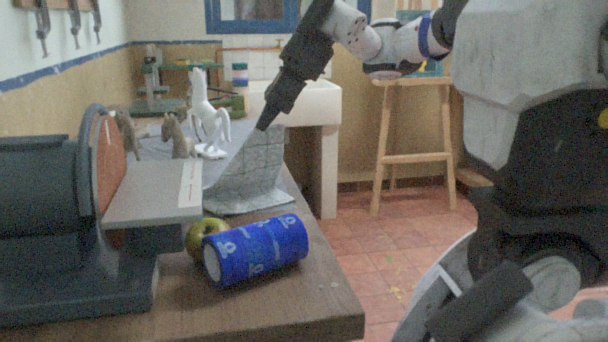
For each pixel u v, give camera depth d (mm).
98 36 1778
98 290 595
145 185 673
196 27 2820
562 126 552
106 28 2097
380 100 3218
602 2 494
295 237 678
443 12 839
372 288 2195
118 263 661
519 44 544
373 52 1008
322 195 2891
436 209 3096
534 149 583
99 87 1889
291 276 682
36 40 1228
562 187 596
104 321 581
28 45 1171
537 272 658
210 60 2801
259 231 660
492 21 600
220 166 1184
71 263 640
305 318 586
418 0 2783
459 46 696
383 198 3287
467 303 387
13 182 580
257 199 958
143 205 602
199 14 2800
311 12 798
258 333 574
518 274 387
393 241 2656
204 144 1346
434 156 2970
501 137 611
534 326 368
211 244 631
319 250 758
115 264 658
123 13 2555
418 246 2596
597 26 499
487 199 708
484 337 391
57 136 639
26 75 1144
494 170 651
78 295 584
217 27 2873
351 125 3232
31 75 1176
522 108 566
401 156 2944
